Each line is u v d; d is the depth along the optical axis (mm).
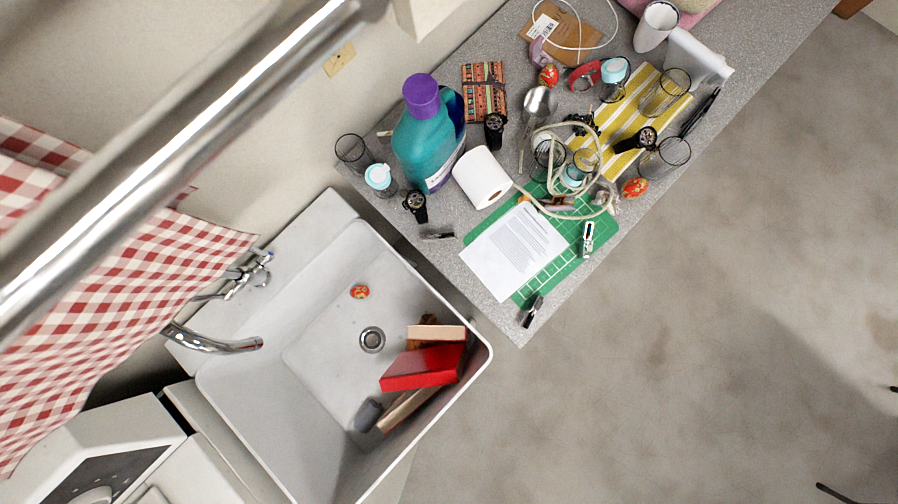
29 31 308
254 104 107
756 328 1561
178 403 739
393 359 1062
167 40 390
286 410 910
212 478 683
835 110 1718
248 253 811
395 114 804
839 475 1453
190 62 424
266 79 105
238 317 789
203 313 793
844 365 1523
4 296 94
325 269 887
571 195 749
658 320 1582
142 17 359
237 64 100
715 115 777
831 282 1583
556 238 740
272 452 773
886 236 1609
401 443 800
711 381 1531
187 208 581
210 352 478
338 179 876
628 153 766
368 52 637
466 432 1531
